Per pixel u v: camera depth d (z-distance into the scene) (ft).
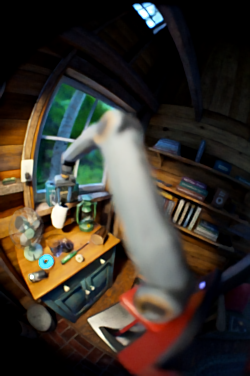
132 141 0.658
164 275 0.590
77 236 2.189
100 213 4.265
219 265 3.850
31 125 0.687
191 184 3.086
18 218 0.738
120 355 0.265
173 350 0.263
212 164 3.344
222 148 3.116
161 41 1.302
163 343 0.361
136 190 0.624
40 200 1.658
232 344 1.364
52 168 4.323
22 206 1.226
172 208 3.556
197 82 1.494
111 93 1.779
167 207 3.621
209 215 3.689
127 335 1.579
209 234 3.212
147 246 0.579
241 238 3.394
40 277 0.799
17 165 0.882
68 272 1.309
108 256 2.544
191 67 0.978
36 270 0.884
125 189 0.610
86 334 1.241
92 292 2.214
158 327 0.592
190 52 0.659
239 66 1.642
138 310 0.719
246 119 2.527
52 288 0.866
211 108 2.876
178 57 2.402
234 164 3.085
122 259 5.176
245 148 2.823
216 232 3.176
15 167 0.846
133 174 0.631
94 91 1.575
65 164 1.347
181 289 0.623
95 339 1.220
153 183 0.692
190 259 4.243
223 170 2.745
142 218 0.613
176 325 0.546
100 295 2.779
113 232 5.417
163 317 0.589
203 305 0.648
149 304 0.584
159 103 3.373
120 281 3.946
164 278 0.592
